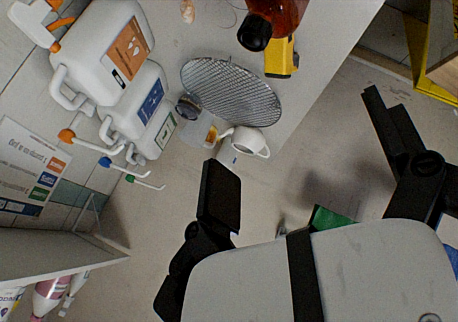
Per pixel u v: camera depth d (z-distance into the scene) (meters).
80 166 0.868
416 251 0.065
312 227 0.097
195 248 0.129
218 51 0.620
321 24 0.431
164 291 0.138
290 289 0.080
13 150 0.572
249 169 1.222
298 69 0.561
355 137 1.275
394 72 1.380
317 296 0.072
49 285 0.703
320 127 1.287
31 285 0.844
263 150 1.086
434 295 0.057
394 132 0.091
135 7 0.561
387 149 0.091
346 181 1.211
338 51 0.468
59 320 1.022
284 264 0.087
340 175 1.219
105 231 1.135
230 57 0.610
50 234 0.792
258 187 1.198
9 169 0.580
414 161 0.085
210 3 0.492
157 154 1.068
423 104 1.337
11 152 0.568
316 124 1.292
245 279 0.093
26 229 0.712
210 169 0.153
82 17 0.538
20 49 0.487
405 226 0.070
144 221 1.150
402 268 0.064
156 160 1.230
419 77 0.803
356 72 1.384
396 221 0.074
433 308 0.055
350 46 0.445
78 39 0.517
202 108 0.885
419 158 0.085
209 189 0.144
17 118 0.551
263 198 1.184
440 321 0.056
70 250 0.743
